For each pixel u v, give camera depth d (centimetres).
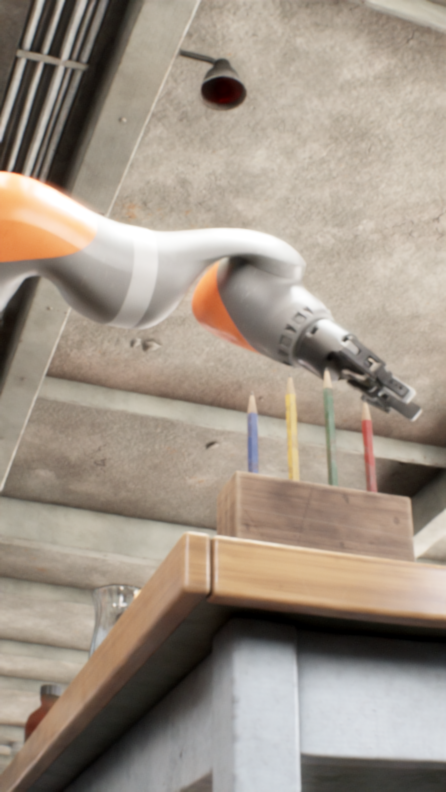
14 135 230.5
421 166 254.2
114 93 215.4
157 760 83.9
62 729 92.1
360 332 309.3
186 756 77.2
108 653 80.1
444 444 361.7
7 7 213.6
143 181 258.2
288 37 222.1
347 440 351.5
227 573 66.3
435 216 268.9
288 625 71.2
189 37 221.9
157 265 144.7
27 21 204.6
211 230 152.1
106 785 98.0
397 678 72.9
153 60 208.4
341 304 298.6
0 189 131.8
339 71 230.0
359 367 142.1
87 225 139.0
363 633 74.2
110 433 353.9
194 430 352.7
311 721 69.2
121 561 436.7
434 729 71.7
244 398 337.2
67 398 324.7
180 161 252.8
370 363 145.3
